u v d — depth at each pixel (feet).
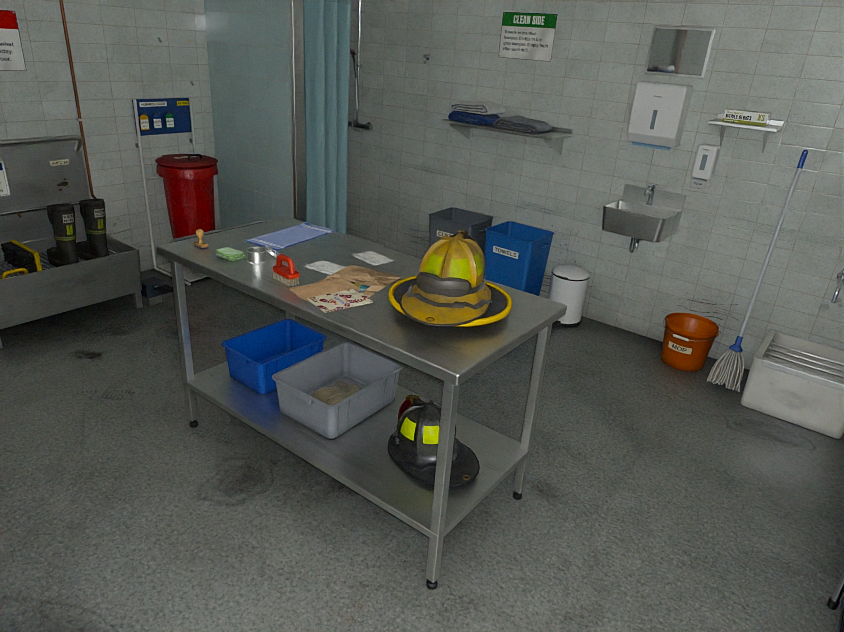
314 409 7.835
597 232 13.386
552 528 7.847
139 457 8.572
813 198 10.759
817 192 10.700
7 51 11.370
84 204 11.715
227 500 7.913
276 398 8.692
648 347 12.921
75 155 12.719
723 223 11.773
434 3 14.175
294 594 6.664
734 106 11.084
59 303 11.561
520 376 11.412
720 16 10.808
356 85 15.877
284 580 6.825
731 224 11.692
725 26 10.809
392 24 15.049
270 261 7.855
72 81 12.343
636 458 9.332
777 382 10.476
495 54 13.622
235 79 14.188
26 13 11.438
